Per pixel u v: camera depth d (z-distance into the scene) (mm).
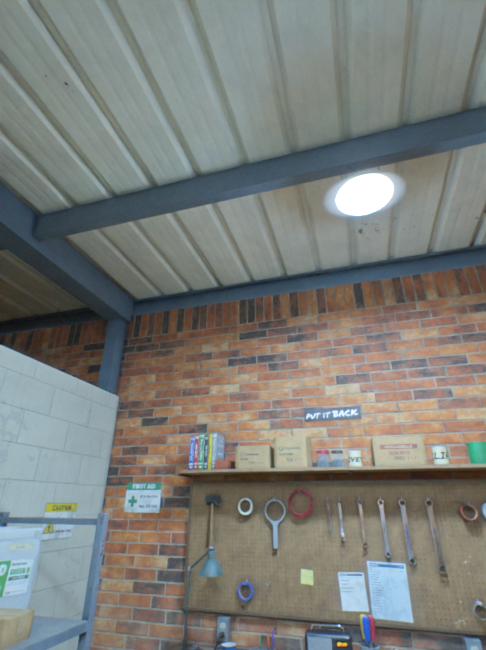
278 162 2166
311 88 1826
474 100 1896
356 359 2820
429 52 1679
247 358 3089
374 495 2386
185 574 2508
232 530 2546
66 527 2534
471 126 1874
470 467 2124
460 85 1810
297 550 2381
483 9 1532
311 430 2695
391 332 2830
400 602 2123
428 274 2941
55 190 2443
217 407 2982
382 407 2621
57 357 3702
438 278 2903
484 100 1876
